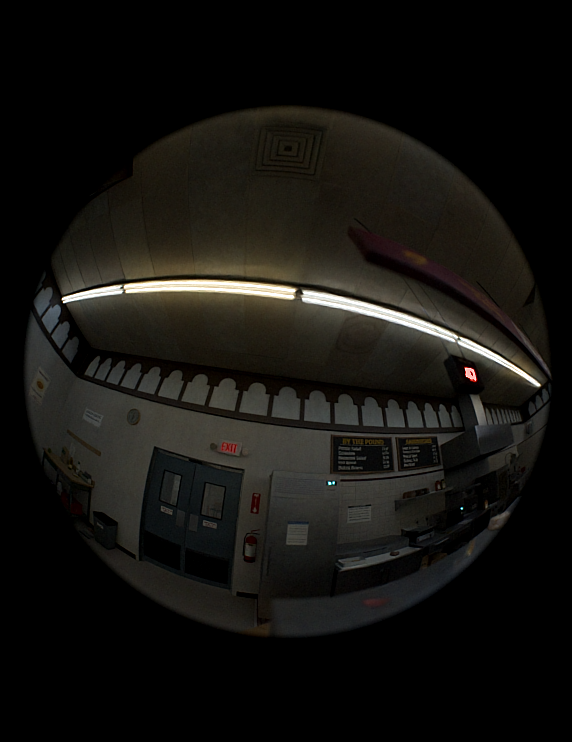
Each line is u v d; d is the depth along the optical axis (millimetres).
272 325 2519
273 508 1604
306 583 1110
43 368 1539
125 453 2226
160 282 1909
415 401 3487
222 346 2925
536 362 755
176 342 2899
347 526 2123
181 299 2213
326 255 1693
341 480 2537
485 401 3707
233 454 2560
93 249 1315
